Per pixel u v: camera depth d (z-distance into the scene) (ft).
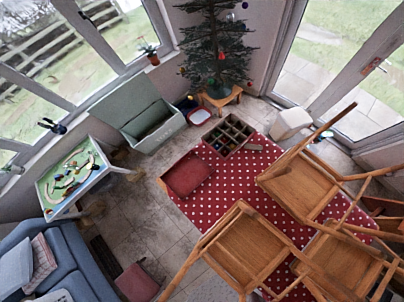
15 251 2.471
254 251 2.096
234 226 2.278
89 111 3.767
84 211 4.807
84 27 2.543
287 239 2.097
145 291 3.260
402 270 1.359
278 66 4.544
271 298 1.869
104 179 4.870
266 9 2.980
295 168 2.509
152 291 3.269
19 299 2.724
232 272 2.014
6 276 2.206
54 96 3.158
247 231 2.224
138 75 4.040
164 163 5.642
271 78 5.206
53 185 3.746
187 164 2.929
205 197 2.646
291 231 2.244
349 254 1.851
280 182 2.452
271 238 2.137
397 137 3.000
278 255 1.989
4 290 2.121
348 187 4.432
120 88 3.950
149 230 4.738
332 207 2.286
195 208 2.588
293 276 1.969
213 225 2.377
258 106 6.134
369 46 2.248
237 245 2.162
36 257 2.708
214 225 2.326
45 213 3.428
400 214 2.697
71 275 2.869
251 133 2.957
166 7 3.110
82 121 3.923
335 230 1.464
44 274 2.630
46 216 3.388
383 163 3.757
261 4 2.941
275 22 3.137
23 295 2.808
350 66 2.898
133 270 3.542
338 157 4.870
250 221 2.277
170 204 5.006
